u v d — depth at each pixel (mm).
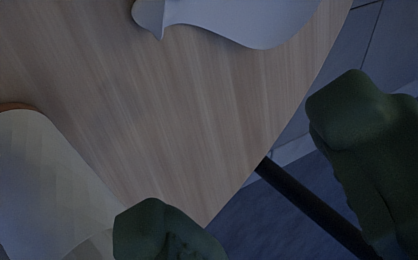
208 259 134
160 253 123
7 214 225
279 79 430
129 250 125
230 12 335
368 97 102
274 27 349
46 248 206
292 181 875
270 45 352
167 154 388
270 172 896
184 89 359
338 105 104
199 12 322
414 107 104
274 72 420
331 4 419
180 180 418
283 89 443
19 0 246
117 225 130
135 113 341
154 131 363
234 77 389
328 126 104
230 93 397
